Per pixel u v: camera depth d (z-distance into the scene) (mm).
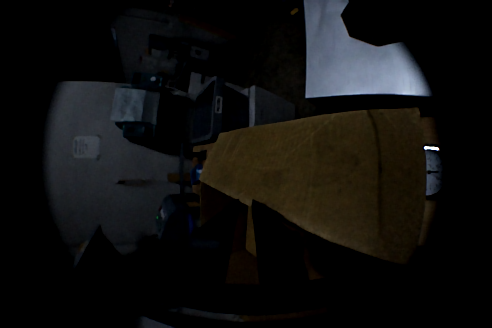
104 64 1928
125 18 1094
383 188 70
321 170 117
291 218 119
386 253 52
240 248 406
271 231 89
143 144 871
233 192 199
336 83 274
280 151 167
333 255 198
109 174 731
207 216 332
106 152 713
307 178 125
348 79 248
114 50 1671
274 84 1408
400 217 54
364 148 92
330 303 57
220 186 231
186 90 3337
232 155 246
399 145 69
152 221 916
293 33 1119
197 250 70
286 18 1153
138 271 53
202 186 321
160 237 491
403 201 56
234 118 850
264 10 1429
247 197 174
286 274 59
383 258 52
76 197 574
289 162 150
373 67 193
